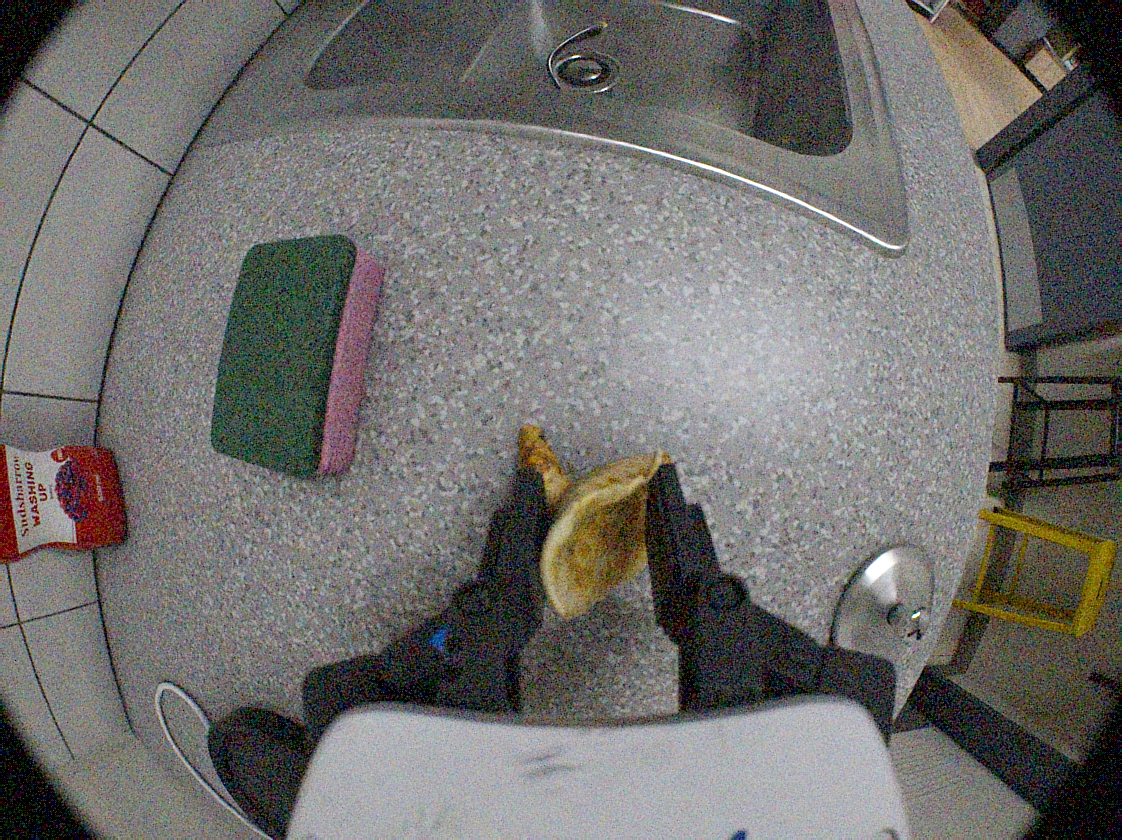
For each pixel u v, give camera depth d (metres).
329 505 0.154
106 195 0.128
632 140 0.151
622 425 0.147
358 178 0.165
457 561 0.148
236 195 0.173
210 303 0.168
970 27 1.034
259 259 0.131
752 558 0.140
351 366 0.144
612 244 0.153
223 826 0.143
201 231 0.174
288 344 0.126
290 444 0.123
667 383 0.147
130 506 0.167
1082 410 0.561
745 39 0.336
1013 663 0.563
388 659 0.067
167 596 0.160
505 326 0.153
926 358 0.139
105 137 0.103
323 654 0.150
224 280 0.168
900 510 0.135
